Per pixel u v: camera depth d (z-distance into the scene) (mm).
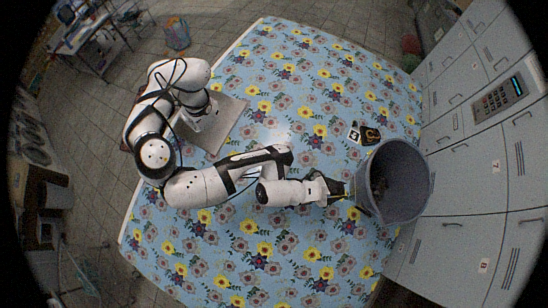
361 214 756
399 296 984
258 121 852
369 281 670
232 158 501
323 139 841
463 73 643
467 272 329
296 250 708
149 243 671
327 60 980
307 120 863
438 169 765
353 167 812
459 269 375
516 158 263
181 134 802
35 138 1040
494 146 394
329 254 706
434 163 815
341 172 804
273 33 1031
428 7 1792
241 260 686
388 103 922
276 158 553
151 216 708
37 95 1764
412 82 992
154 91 399
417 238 722
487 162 424
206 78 504
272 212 747
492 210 336
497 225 286
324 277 677
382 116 895
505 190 295
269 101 883
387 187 741
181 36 1676
